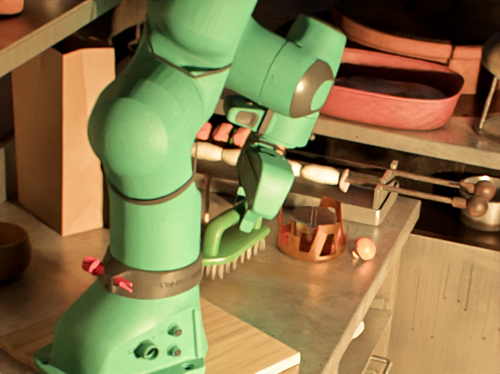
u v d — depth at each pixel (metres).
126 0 2.444
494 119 2.372
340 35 1.875
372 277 2.015
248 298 1.916
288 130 1.911
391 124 2.276
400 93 2.337
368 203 2.237
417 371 2.493
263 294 1.931
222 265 1.960
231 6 1.464
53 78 1.923
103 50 1.931
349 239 2.119
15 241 1.916
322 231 2.007
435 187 2.491
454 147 2.251
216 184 2.203
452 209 2.444
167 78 1.520
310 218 2.040
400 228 2.176
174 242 1.617
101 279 1.653
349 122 2.286
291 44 1.815
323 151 2.512
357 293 1.966
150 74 1.512
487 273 2.362
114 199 1.595
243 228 1.966
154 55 1.542
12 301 1.836
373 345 2.218
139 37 2.539
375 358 2.228
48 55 1.918
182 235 1.620
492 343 2.426
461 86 2.332
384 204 2.178
